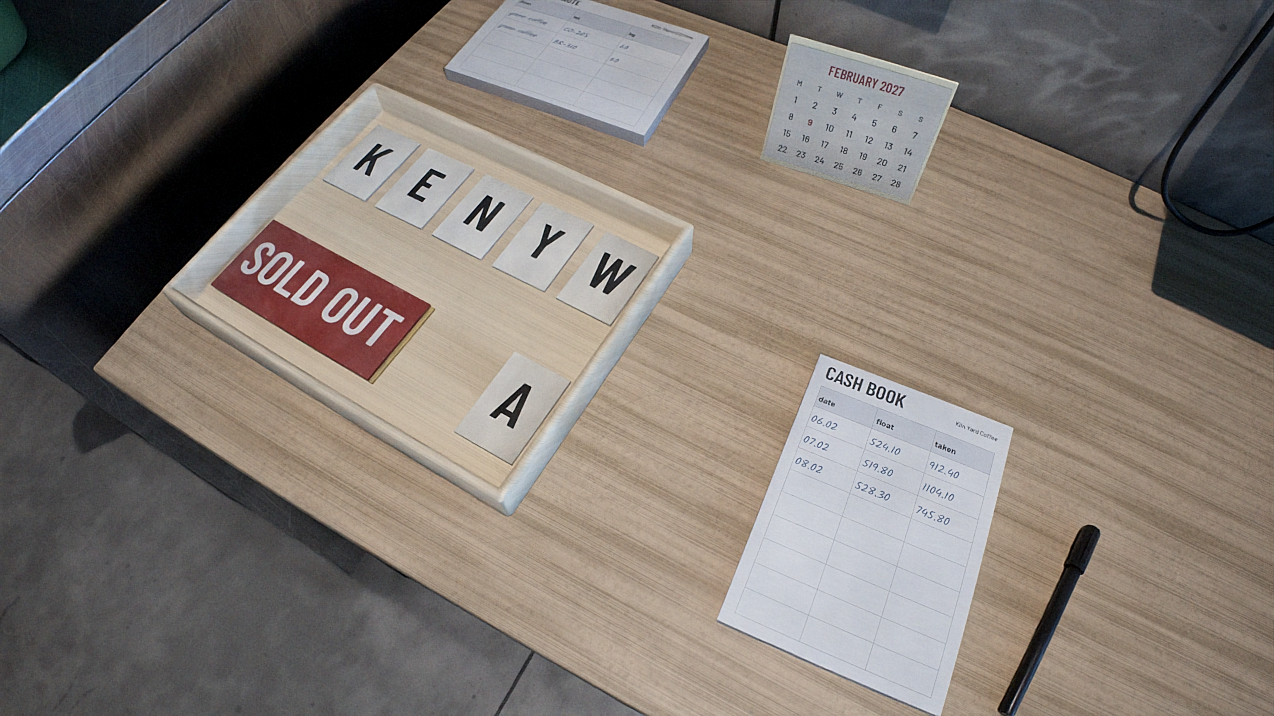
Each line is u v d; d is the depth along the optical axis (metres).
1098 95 0.600
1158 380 0.549
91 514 1.249
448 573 0.478
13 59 0.499
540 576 0.477
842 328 0.567
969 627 0.464
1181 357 0.558
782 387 0.543
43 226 0.510
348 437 0.521
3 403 1.348
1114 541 0.490
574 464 0.513
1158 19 0.523
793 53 0.575
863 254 0.599
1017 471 0.514
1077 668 0.452
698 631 0.463
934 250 0.602
